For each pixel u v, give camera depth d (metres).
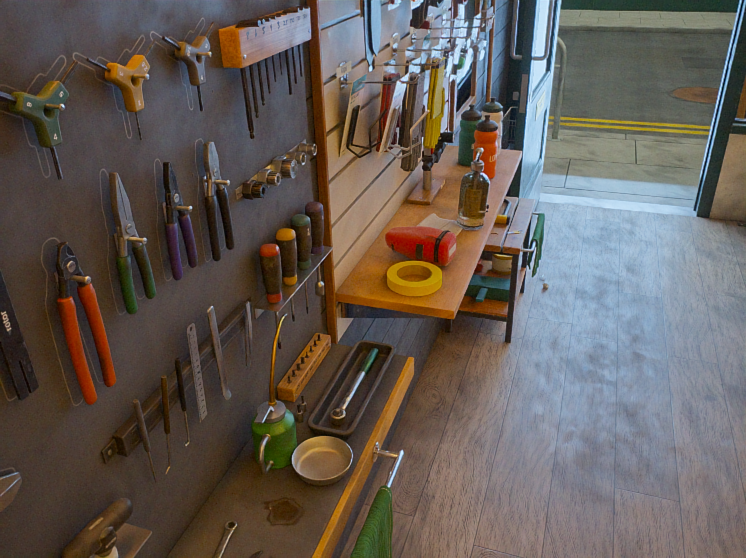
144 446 0.830
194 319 0.939
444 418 2.389
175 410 0.924
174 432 0.929
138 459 0.856
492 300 2.837
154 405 0.846
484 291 2.789
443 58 1.646
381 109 1.492
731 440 2.255
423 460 2.209
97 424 0.770
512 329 2.884
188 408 0.956
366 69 1.482
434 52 1.607
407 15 1.725
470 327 2.906
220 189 0.926
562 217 3.912
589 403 2.441
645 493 2.061
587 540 1.914
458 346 2.781
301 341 1.332
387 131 1.355
